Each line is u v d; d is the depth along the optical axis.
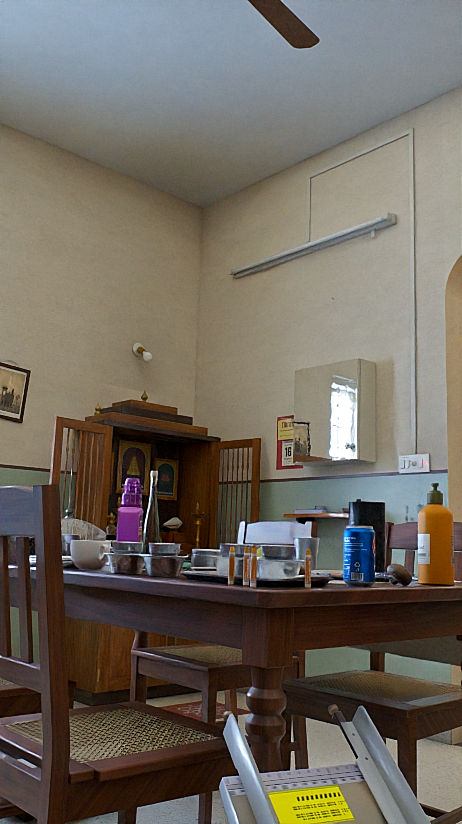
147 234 4.878
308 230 4.407
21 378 4.156
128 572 1.679
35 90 3.928
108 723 1.550
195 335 5.063
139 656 2.588
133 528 1.918
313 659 3.934
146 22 3.383
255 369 4.593
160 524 4.665
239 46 3.524
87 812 1.223
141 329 4.762
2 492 1.355
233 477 4.600
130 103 4.015
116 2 3.264
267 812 1.088
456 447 3.577
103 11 3.322
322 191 4.384
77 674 3.918
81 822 2.239
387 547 2.424
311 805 1.177
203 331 5.030
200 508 4.615
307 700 2.006
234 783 1.175
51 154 4.453
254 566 1.328
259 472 4.322
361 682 2.115
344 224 4.217
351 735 1.320
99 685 3.779
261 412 4.498
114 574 1.652
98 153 4.547
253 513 4.289
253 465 4.345
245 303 4.752
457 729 3.331
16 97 3.996
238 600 1.314
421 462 3.601
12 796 1.279
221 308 4.923
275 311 4.535
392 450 3.753
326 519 4.005
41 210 4.366
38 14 3.356
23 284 4.236
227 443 4.518
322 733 3.410
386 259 3.957
